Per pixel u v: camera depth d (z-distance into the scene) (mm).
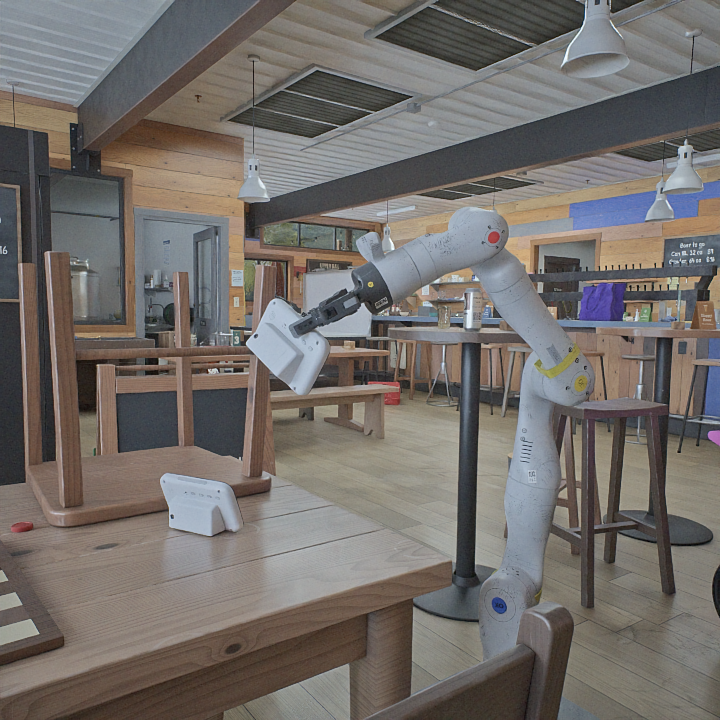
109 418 2071
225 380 2265
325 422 6321
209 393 2239
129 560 928
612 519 2830
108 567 903
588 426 2465
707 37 4860
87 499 1123
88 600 804
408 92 5998
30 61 5577
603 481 4278
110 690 667
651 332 3035
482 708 438
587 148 6379
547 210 10762
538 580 1184
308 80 5744
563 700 1363
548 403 1153
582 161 8406
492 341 2161
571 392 1066
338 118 6849
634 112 5973
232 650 746
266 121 7008
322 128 7233
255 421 1272
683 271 6521
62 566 906
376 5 4394
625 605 2470
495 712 449
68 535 1026
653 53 5177
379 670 927
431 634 2215
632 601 2506
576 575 2737
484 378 7941
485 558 2901
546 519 1129
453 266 944
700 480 4363
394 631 939
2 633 698
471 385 2466
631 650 2145
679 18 4579
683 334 2982
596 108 6290
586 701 1861
